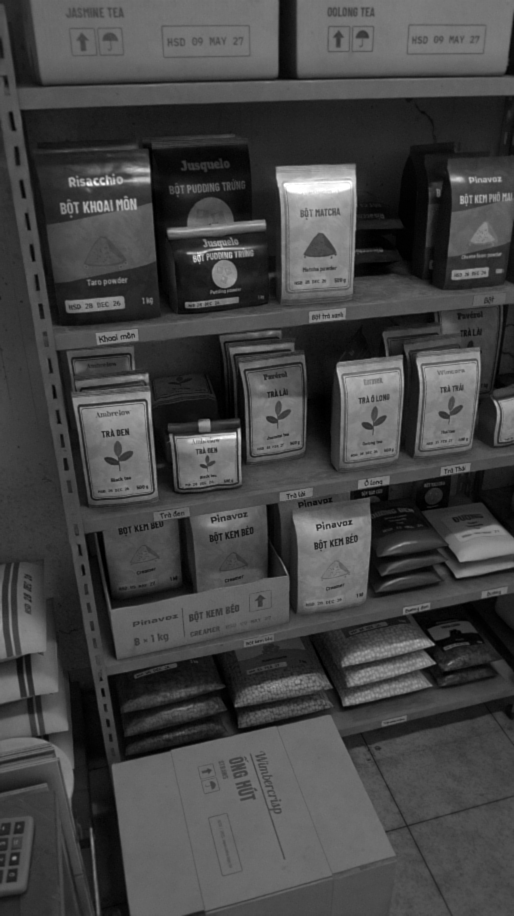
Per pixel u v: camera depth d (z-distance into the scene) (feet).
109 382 4.985
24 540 6.528
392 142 5.787
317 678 6.464
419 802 6.330
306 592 5.800
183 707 6.173
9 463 6.158
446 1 4.126
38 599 5.825
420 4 4.102
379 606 6.013
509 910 5.495
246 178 4.724
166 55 3.918
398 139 5.789
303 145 5.616
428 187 4.893
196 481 5.084
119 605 6.043
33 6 3.633
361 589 5.936
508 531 7.055
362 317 4.716
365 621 5.971
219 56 3.997
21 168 3.790
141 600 6.095
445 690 6.893
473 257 4.833
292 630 5.800
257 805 5.270
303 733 5.835
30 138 5.097
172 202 4.612
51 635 6.118
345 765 5.561
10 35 4.728
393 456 5.405
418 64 4.252
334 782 5.431
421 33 4.176
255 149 5.536
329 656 7.082
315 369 6.528
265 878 4.790
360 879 4.889
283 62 4.343
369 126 5.682
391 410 5.220
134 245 4.219
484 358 6.196
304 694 6.409
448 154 4.897
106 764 6.727
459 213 4.678
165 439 5.409
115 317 4.394
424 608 6.084
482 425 5.718
